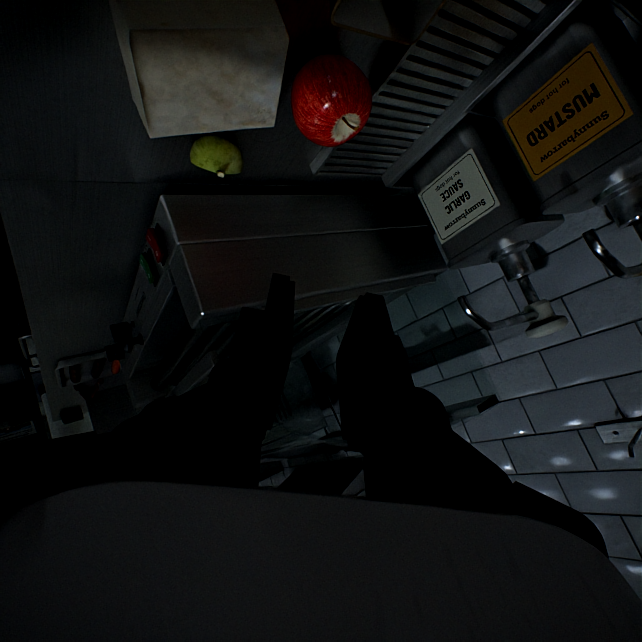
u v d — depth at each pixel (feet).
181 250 1.407
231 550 0.165
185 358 2.189
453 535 0.200
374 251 1.939
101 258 1.811
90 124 1.126
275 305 0.346
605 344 2.052
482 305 2.556
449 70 1.447
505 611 0.174
